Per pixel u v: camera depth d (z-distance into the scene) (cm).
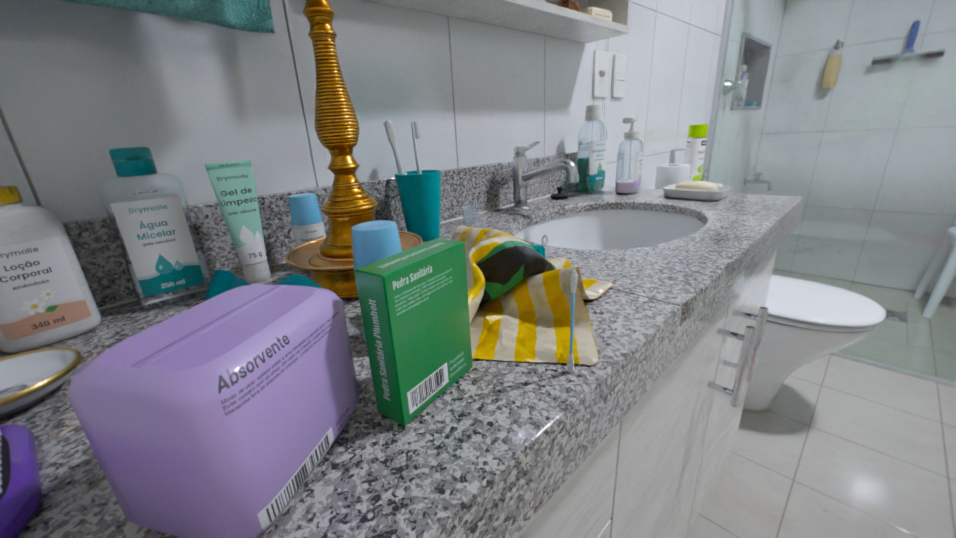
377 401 23.6
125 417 14.1
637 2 113.5
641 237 86.4
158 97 45.1
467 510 18.1
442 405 24.4
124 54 42.5
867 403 138.4
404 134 68.6
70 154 41.2
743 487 110.1
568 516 32.4
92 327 38.2
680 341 37.2
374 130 64.6
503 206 87.5
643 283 40.9
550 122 96.7
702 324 41.8
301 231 51.1
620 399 29.1
